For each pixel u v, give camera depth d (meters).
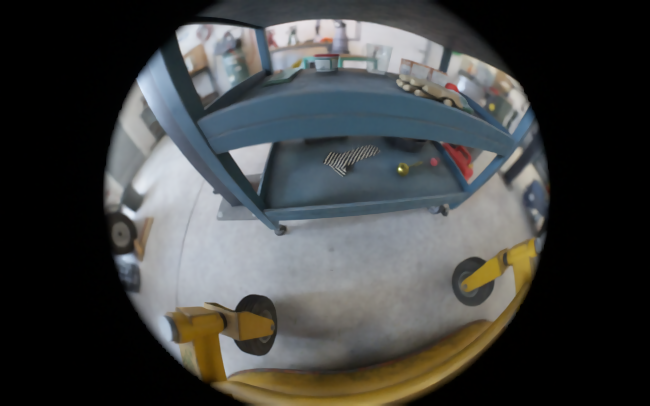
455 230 0.518
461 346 0.131
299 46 1.091
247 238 0.545
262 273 0.467
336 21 0.670
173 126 0.218
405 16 0.124
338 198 0.439
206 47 0.934
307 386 0.142
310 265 0.489
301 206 0.428
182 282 0.390
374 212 0.433
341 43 0.854
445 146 0.579
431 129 0.176
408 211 0.593
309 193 0.452
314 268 0.482
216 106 0.190
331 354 0.294
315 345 0.317
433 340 0.263
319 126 0.177
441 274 0.420
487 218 0.523
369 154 0.543
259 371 0.186
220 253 0.500
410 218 0.573
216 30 0.749
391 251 0.502
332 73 0.341
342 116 0.166
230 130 0.161
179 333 0.057
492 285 0.194
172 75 0.062
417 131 0.182
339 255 0.507
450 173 0.492
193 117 0.125
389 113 0.160
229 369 0.192
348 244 0.529
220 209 0.613
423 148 0.579
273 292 0.429
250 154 0.845
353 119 0.170
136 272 0.306
